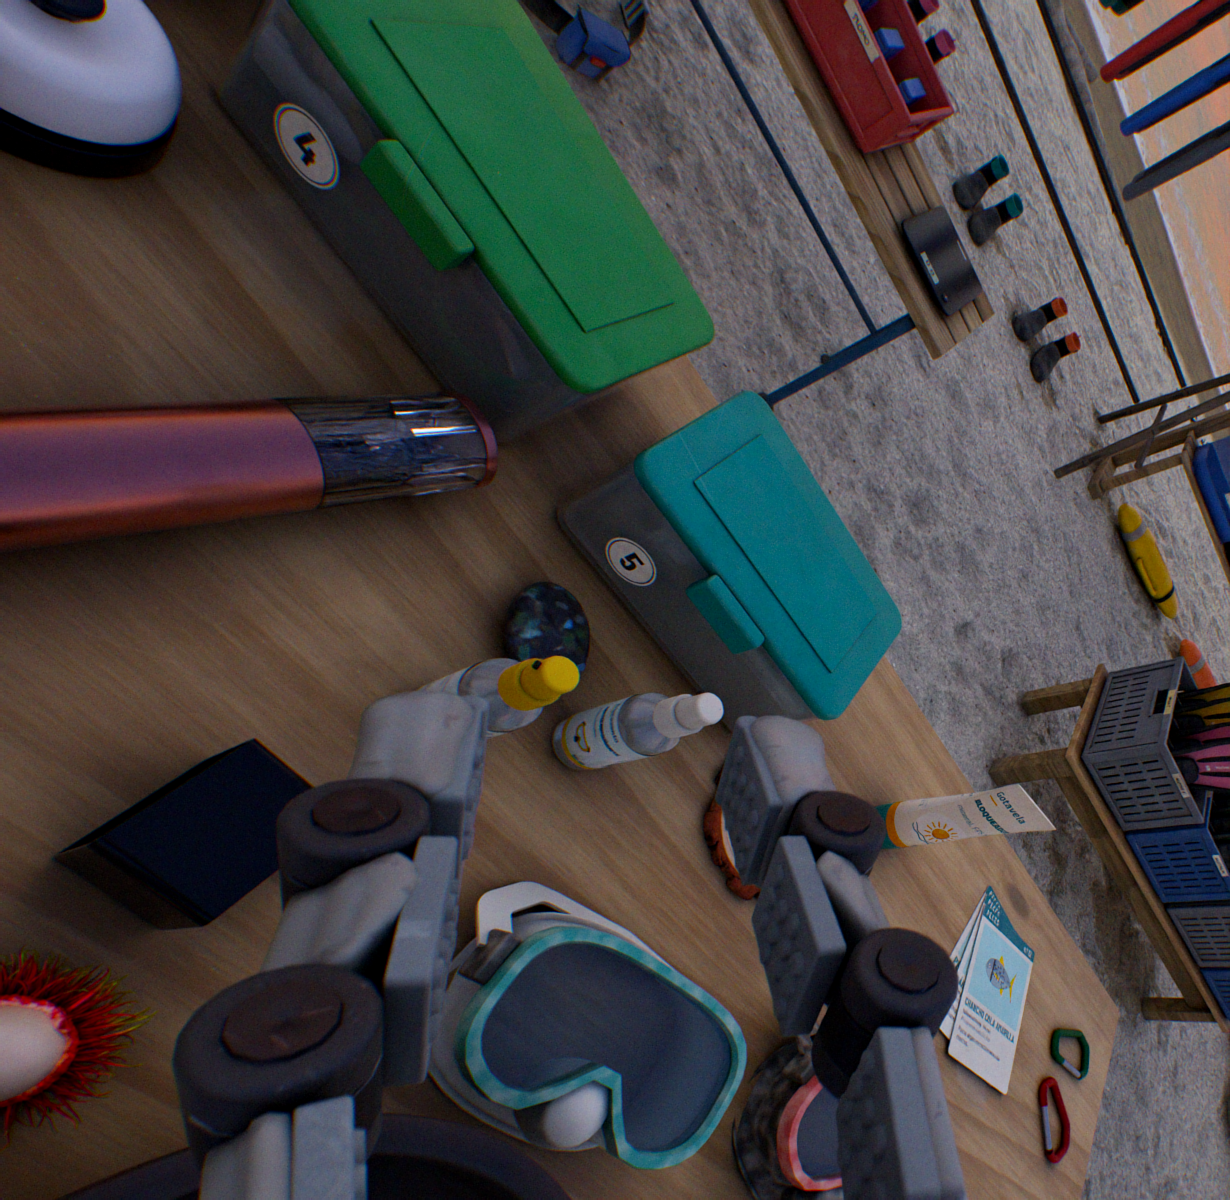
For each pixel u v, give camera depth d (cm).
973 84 324.4
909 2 269.4
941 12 311.5
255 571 35.4
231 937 32.3
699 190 175.2
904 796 70.9
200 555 33.9
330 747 36.4
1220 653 471.0
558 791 44.8
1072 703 244.2
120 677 31.2
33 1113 27.3
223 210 37.1
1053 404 326.9
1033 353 318.7
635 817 48.5
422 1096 36.6
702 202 175.2
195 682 33.0
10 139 30.9
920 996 8.7
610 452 52.3
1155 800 213.0
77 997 27.1
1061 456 322.7
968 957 73.6
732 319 175.7
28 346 30.9
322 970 6.8
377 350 41.5
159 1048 30.0
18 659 29.1
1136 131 257.3
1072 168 417.9
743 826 11.7
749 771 11.7
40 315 31.3
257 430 32.3
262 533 35.9
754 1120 50.2
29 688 29.1
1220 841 226.0
